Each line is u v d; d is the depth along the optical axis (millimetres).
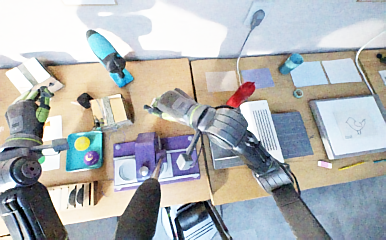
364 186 1514
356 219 1425
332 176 622
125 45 583
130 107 601
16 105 328
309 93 717
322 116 658
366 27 666
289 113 636
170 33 557
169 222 966
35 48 542
